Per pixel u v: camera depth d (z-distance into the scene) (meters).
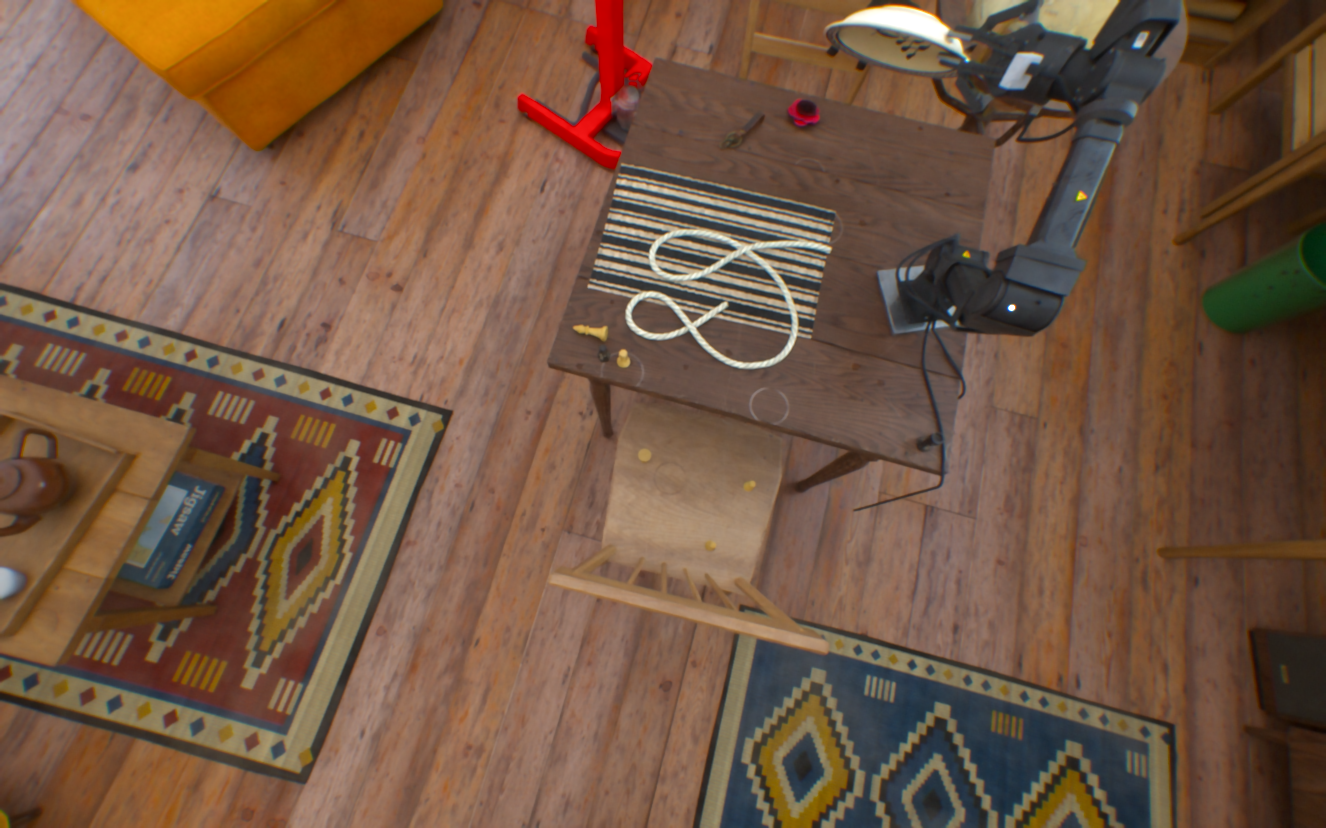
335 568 1.638
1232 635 1.655
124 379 1.774
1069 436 1.803
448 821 1.483
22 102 2.036
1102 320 1.915
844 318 1.078
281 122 1.920
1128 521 1.735
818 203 1.144
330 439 1.739
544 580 1.649
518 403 1.790
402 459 1.728
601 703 1.565
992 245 1.984
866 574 1.675
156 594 1.490
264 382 1.783
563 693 1.570
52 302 1.836
